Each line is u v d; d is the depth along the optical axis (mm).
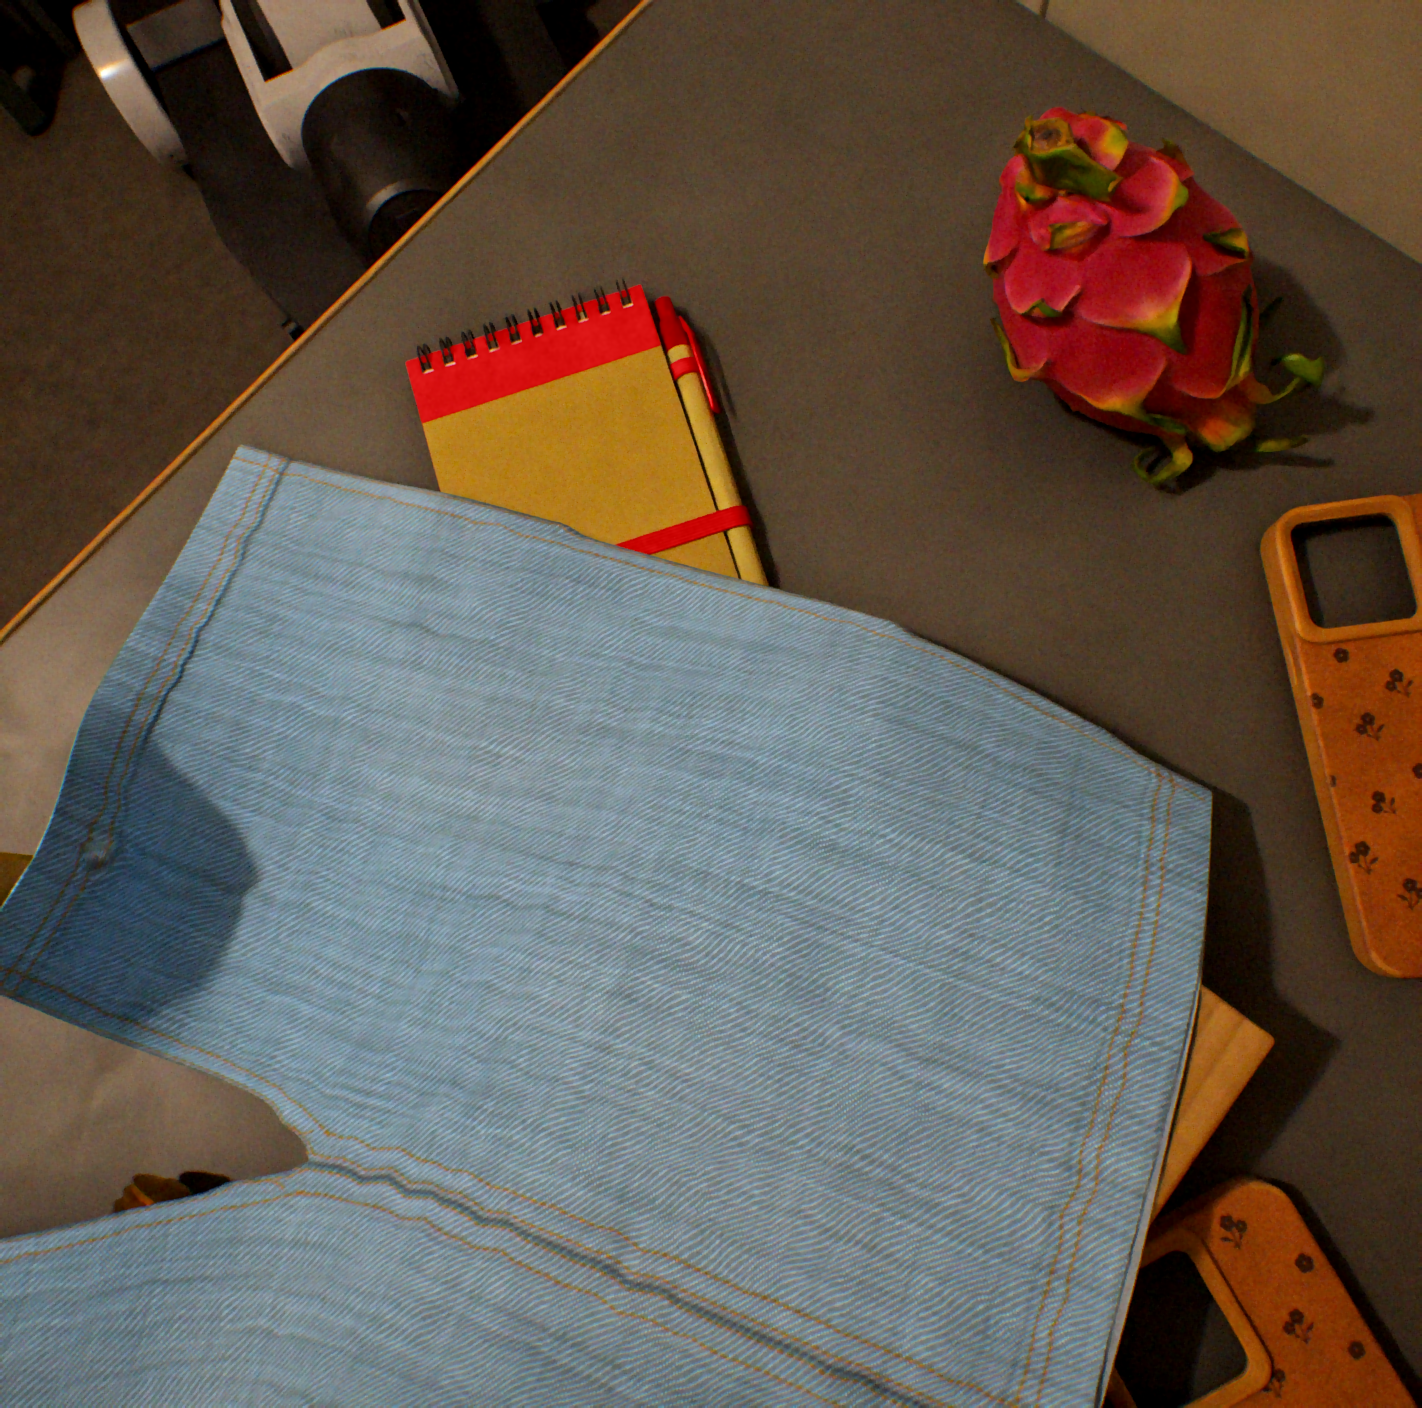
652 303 414
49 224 1524
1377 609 367
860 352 403
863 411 397
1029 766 327
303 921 370
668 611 370
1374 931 335
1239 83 426
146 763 362
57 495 1432
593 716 362
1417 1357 320
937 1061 302
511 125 1298
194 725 377
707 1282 291
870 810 317
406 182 1077
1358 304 391
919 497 389
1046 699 344
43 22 1518
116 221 1516
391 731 379
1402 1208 328
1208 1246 320
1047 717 339
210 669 385
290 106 1136
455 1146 317
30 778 393
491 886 346
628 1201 300
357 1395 278
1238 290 331
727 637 360
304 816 378
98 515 1421
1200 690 366
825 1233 295
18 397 1469
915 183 416
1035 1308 288
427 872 357
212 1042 358
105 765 349
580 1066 311
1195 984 302
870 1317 288
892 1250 293
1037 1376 283
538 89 1306
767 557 388
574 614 375
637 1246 295
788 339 406
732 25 438
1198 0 411
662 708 355
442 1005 339
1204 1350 325
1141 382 336
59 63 1583
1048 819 319
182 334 1469
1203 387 340
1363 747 347
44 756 394
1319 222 399
